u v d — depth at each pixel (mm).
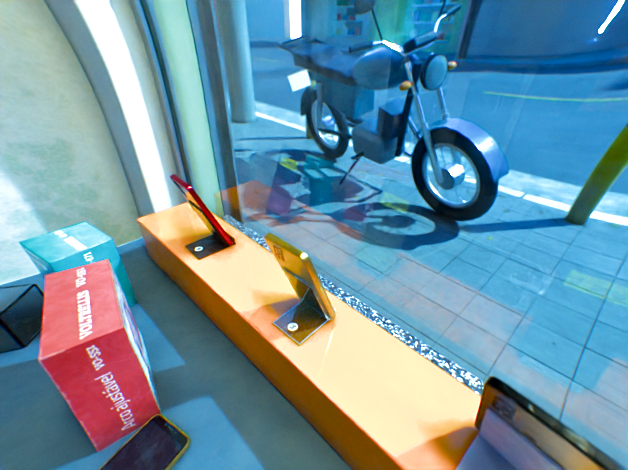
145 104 767
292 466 442
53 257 546
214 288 565
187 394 521
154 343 599
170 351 586
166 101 773
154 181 851
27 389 539
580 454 236
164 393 522
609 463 229
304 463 445
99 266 482
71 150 832
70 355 372
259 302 539
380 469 383
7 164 781
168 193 890
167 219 751
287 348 466
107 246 592
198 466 442
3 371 567
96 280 457
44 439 483
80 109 814
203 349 591
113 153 893
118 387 427
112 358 402
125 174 932
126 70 719
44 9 744
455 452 362
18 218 825
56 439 481
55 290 440
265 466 442
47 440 482
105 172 898
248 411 500
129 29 701
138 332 552
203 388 529
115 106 758
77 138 830
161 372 551
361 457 407
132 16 699
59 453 468
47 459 466
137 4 679
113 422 451
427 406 402
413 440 370
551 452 269
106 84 737
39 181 819
